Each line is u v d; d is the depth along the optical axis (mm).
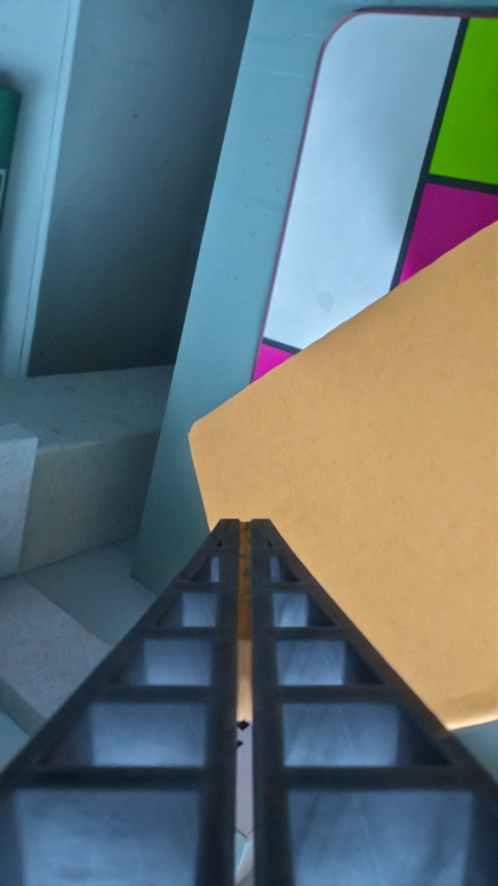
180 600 112
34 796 71
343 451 183
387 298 179
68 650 509
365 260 445
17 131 741
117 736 86
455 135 402
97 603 610
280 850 63
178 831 72
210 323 529
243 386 519
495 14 381
